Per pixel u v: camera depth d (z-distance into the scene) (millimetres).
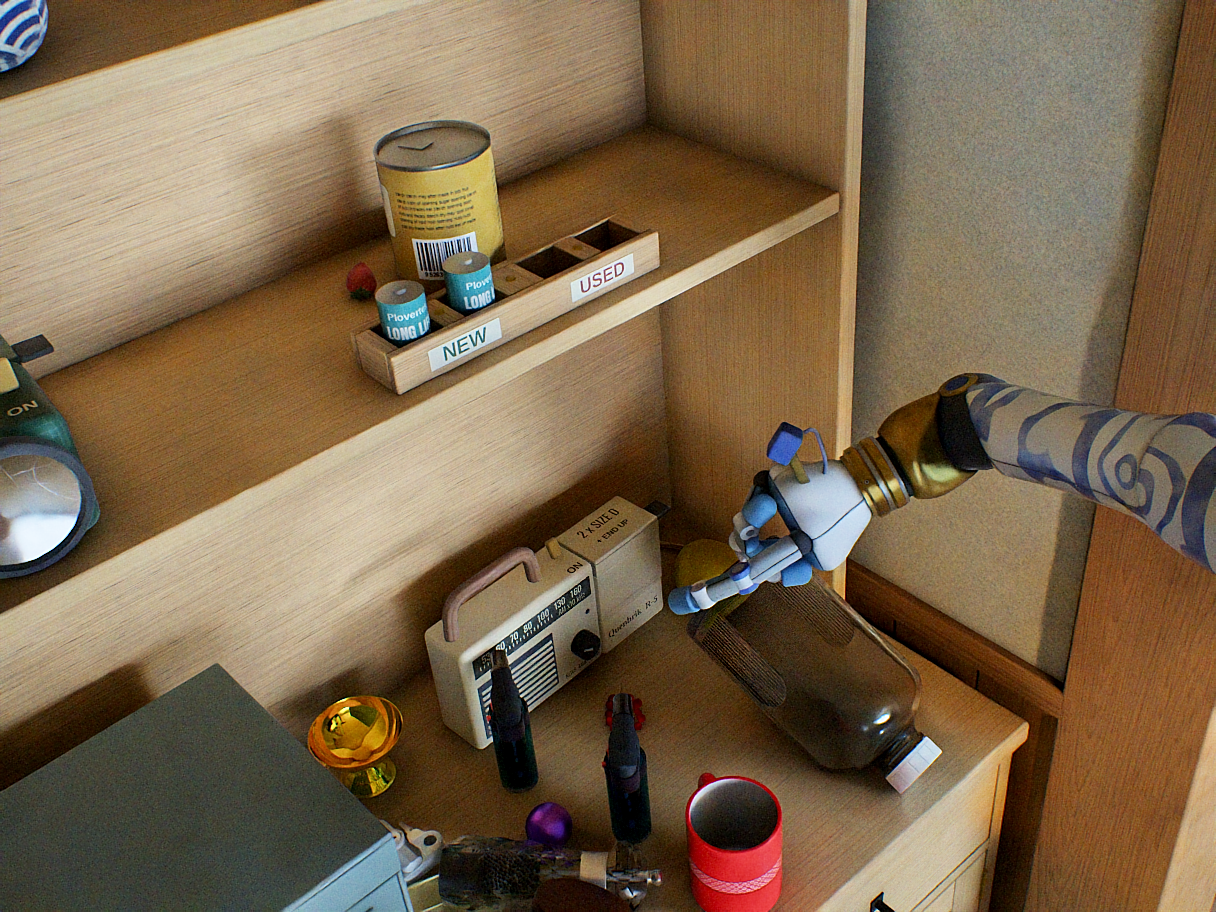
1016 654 1290
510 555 1253
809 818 1196
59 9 769
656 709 1319
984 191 1073
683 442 1480
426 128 1022
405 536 1293
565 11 1161
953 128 1069
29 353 844
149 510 832
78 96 671
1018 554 1227
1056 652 1245
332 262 1093
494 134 1165
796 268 1209
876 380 1270
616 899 1069
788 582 1004
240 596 1187
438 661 1252
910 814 1191
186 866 944
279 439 885
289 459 865
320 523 1214
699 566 1389
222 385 948
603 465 1448
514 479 1363
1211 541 739
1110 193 984
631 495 1502
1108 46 934
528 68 1160
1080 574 1178
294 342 990
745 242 1067
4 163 899
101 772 1024
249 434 893
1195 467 754
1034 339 1100
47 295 956
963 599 1314
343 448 878
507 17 1123
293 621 1241
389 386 922
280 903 912
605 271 1000
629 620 1394
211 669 1107
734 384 1359
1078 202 1009
